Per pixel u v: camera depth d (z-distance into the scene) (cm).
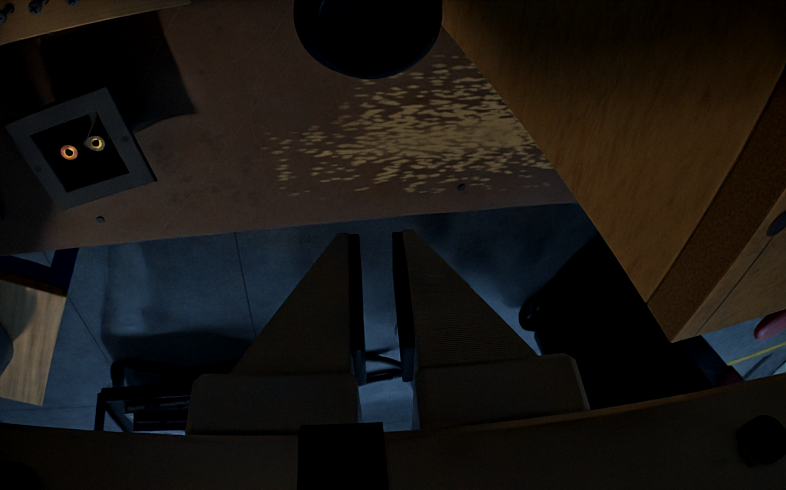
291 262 169.9
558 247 198.8
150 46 28.1
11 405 196.1
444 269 9.4
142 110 31.0
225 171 36.4
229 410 6.9
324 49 20.6
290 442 5.1
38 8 20.7
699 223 12.2
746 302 13.1
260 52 30.5
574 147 17.7
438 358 7.9
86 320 166.7
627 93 14.3
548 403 7.0
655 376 156.8
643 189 14.3
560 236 193.8
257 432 6.7
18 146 26.2
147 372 198.2
